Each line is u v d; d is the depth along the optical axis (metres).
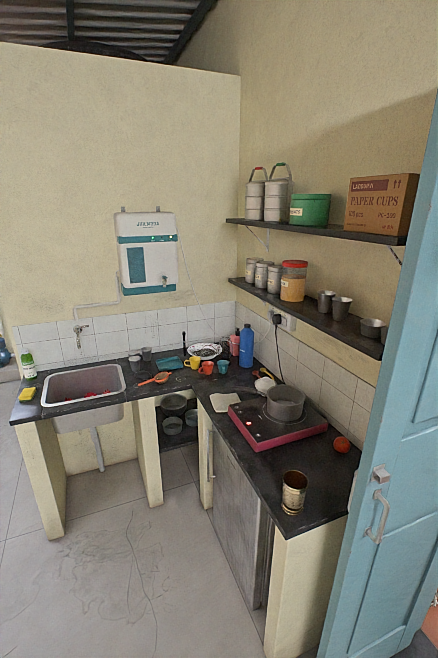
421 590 1.205
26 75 1.480
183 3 1.959
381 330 1.000
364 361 1.260
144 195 1.847
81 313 1.943
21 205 1.646
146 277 1.825
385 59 0.999
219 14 1.943
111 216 1.821
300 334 1.634
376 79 1.038
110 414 1.785
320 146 1.317
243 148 1.905
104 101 1.624
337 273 1.330
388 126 1.024
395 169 1.023
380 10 0.989
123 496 2.139
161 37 2.342
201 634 1.447
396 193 0.826
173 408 2.333
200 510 2.042
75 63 1.530
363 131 1.114
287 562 1.070
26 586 1.627
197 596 1.590
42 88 1.517
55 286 1.838
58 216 1.724
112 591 1.610
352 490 0.913
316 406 1.576
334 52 1.179
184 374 1.923
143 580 1.658
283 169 1.571
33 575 1.677
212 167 1.933
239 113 1.883
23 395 1.657
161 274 1.851
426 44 0.880
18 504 2.077
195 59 2.378
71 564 1.731
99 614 1.517
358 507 0.840
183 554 1.784
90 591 1.609
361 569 0.957
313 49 1.274
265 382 1.673
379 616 1.156
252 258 1.771
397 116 0.990
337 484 1.170
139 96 1.672
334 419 1.462
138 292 1.907
